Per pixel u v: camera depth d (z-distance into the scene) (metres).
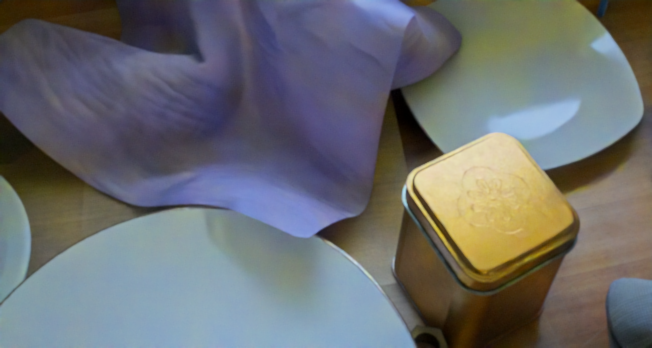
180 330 0.511
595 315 0.531
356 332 0.504
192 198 0.542
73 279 0.518
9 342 0.497
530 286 0.487
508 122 0.607
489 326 0.497
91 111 0.565
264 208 0.522
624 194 0.582
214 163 0.587
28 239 0.535
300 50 0.543
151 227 0.532
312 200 0.545
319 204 0.543
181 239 0.533
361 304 0.508
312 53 0.539
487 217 0.468
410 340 0.490
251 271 0.527
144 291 0.522
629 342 0.483
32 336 0.502
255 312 0.517
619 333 0.485
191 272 0.528
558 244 0.464
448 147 0.585
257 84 0.599
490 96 0.621
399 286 0.538
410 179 0.483
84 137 0.572
